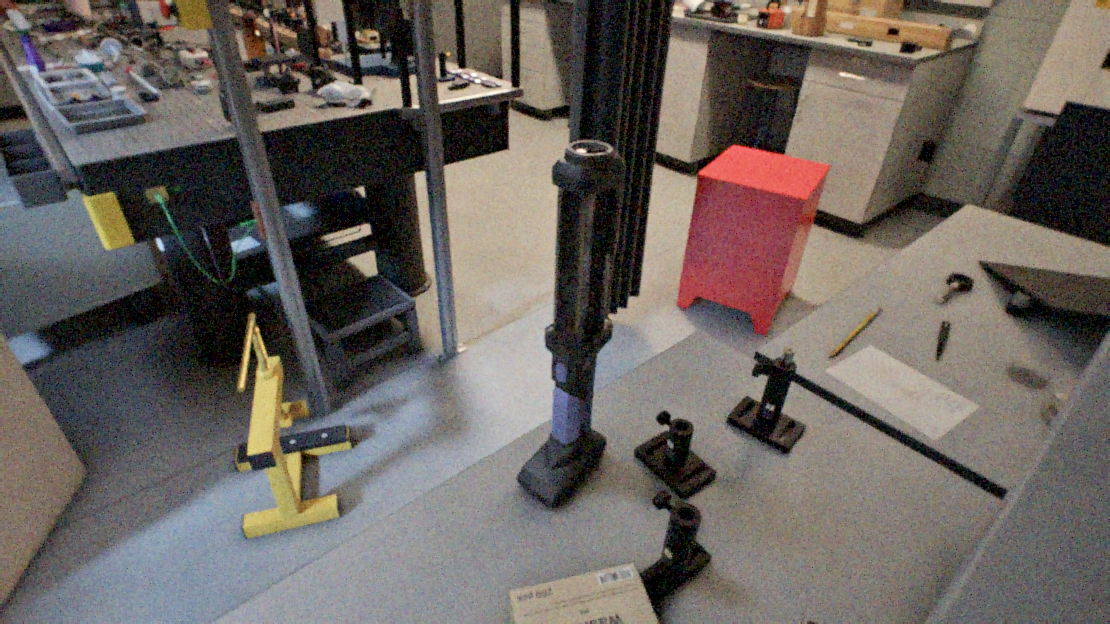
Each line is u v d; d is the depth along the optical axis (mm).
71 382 2043
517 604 476
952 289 948
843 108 2903
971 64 3044
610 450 661
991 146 3104
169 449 1810
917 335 861
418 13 1559
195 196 1487
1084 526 116
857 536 579
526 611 472
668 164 3940
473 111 1914
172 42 2388
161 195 1423
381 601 511
